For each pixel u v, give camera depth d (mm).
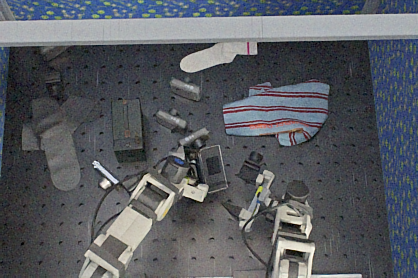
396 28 1031
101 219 1893
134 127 1863
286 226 1681
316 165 1948
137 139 1849
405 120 1719
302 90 1994
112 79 2029
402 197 1757
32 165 1942
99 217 1895
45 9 1971
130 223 1491
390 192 1865
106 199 1912
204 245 1872
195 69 2039
